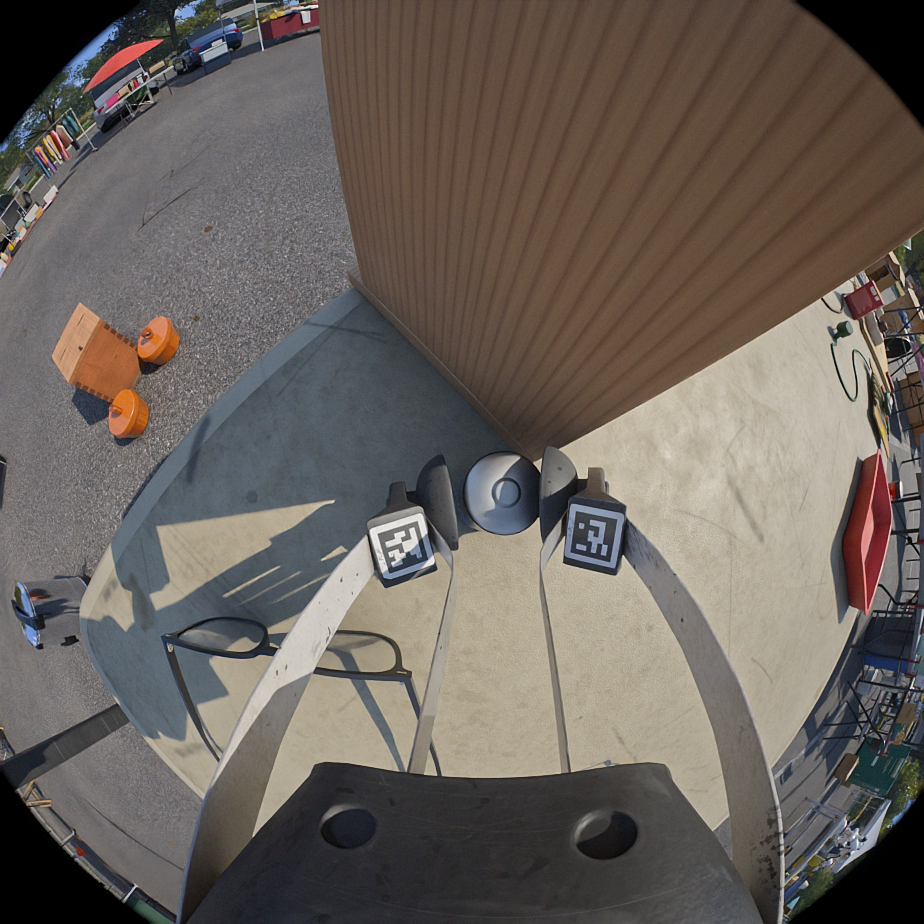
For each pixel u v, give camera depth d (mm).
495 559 187
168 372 873
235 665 155
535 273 80
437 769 129
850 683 975
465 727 167
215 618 153
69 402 766
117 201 964
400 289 153
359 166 90
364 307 203
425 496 127
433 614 178
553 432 141
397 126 63
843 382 287
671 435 215
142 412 795
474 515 131
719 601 199
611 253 58
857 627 1096
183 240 964
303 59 1544
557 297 81
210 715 142
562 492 120
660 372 71
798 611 209
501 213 71
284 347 193
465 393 191
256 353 926
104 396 694
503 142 51
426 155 68
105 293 868
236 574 166
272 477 179
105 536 733
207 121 1185
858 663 1061
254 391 186
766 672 194
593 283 68
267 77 1403
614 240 54
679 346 61
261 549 172
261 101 1256
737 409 230
